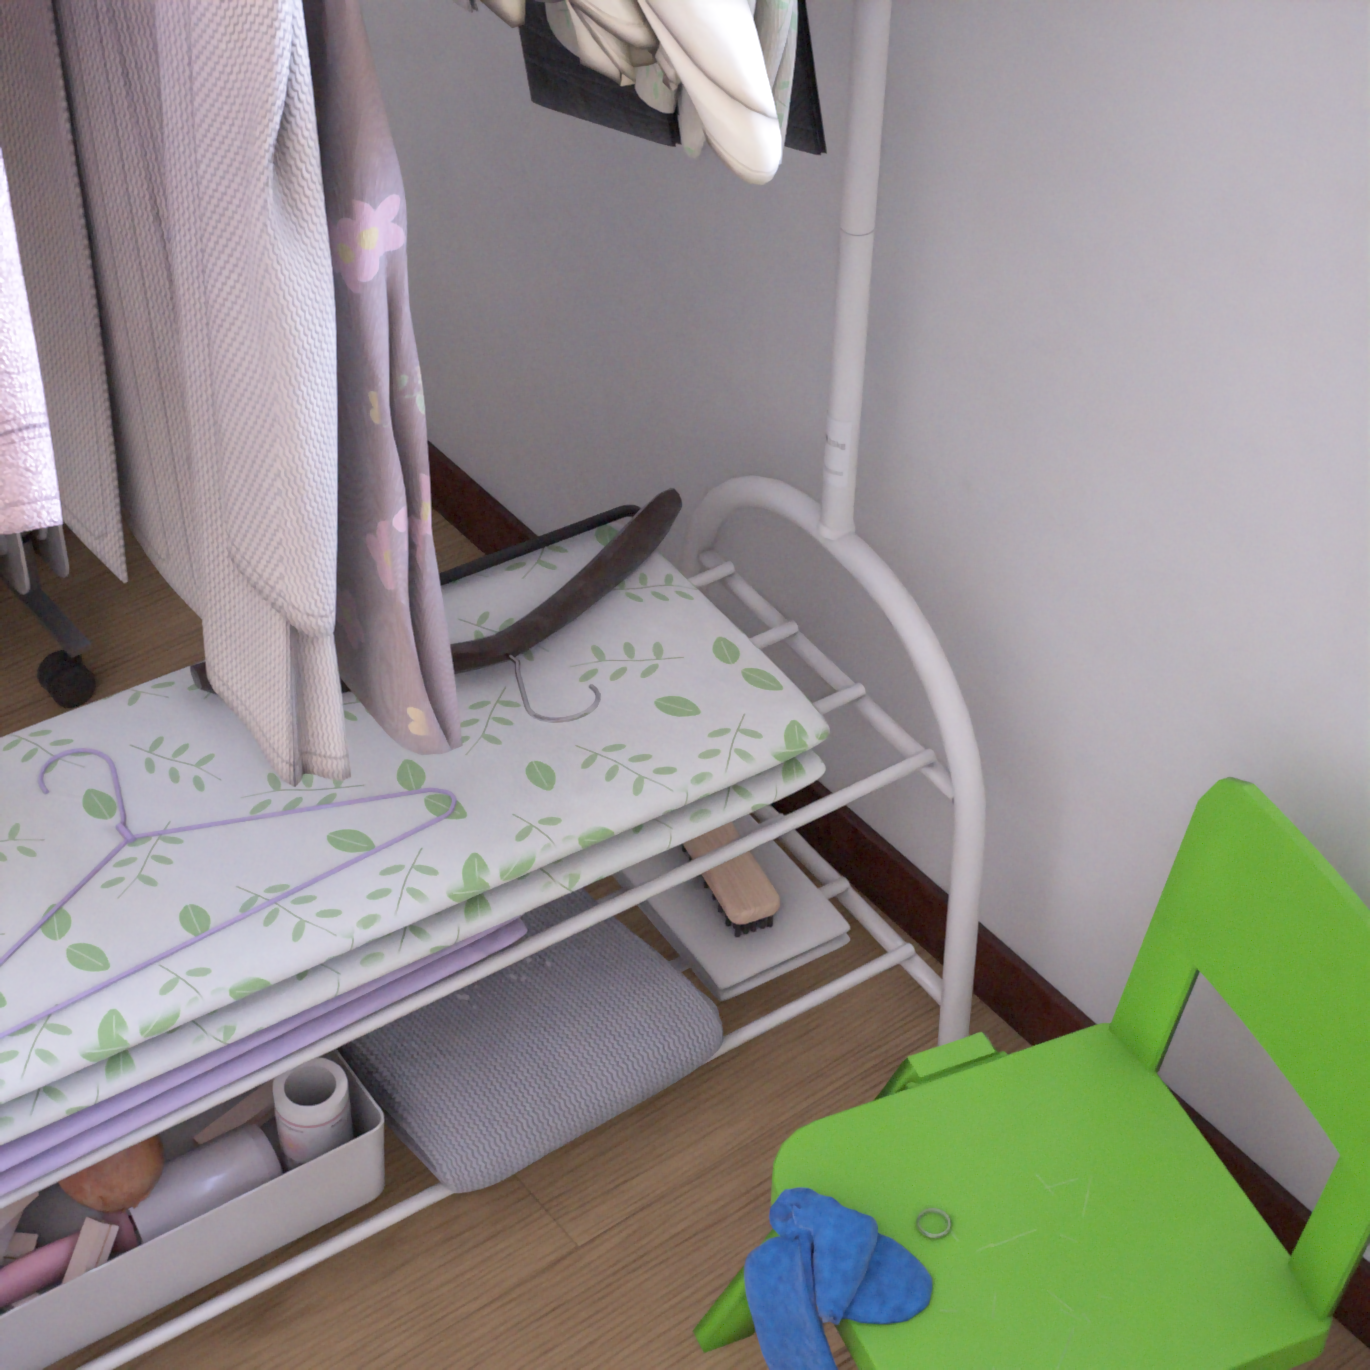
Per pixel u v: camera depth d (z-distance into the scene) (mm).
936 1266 1761
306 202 1291
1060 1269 1761
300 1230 1952
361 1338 2046
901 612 1991
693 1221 2132
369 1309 2065
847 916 2382
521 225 2430
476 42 2361
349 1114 1953
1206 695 1906
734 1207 2143
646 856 1867
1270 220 1663
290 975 1732
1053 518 1966
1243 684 1868
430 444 2764
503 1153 1975
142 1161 1868
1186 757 1954
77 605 2679
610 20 1265
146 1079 1713
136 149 1460
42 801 1817
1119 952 2129
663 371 2332
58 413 1700
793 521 2069
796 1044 2270
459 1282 2085
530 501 2642
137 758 1849
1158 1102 1867
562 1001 2068
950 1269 1759
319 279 1316
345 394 1475
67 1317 1852
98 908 1744
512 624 1930
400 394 1464
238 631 1576
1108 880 2100
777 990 2315
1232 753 1909
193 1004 1700
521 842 1803
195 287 1405
